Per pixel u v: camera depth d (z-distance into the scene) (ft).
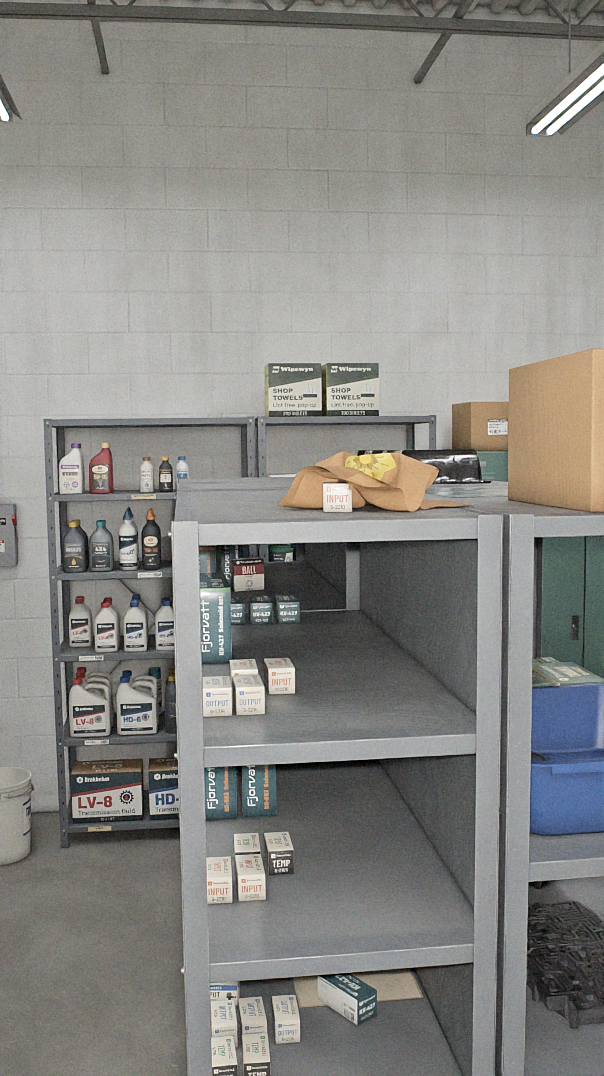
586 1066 4.841
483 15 15.735
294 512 4.911
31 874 13.749
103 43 14.161
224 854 5.666
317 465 5.405
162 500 15.888
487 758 4.491
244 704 4.843
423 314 16.098
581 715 6.244
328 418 14.536
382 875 5.356
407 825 6.069
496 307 16.232
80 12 12.715
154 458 15.807
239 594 8.944
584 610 15.355
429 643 5.741
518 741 4.501
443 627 5.420
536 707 6.211
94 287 15.433
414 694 5.220
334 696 5.202
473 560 4.825
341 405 14.644
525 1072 4.806
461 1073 5.212
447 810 5.418
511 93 15.916
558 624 15.304
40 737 16.030
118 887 13.319
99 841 14.920
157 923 12.279
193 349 15.711
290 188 15.642
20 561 15.713
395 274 15.979
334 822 6.137
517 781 4.520
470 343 16.240
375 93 15.654
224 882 5.031
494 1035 4.637
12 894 13.118
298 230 15.724
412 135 15.790
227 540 4.259
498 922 4.673
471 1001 5.013
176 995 10.618
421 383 16.208
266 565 11.171
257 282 15.727
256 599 7.531
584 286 16.377
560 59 15.953
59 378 15.505
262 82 15.427
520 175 16.068
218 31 15.269
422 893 5.128
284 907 4.992
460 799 5.152
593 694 6.260
